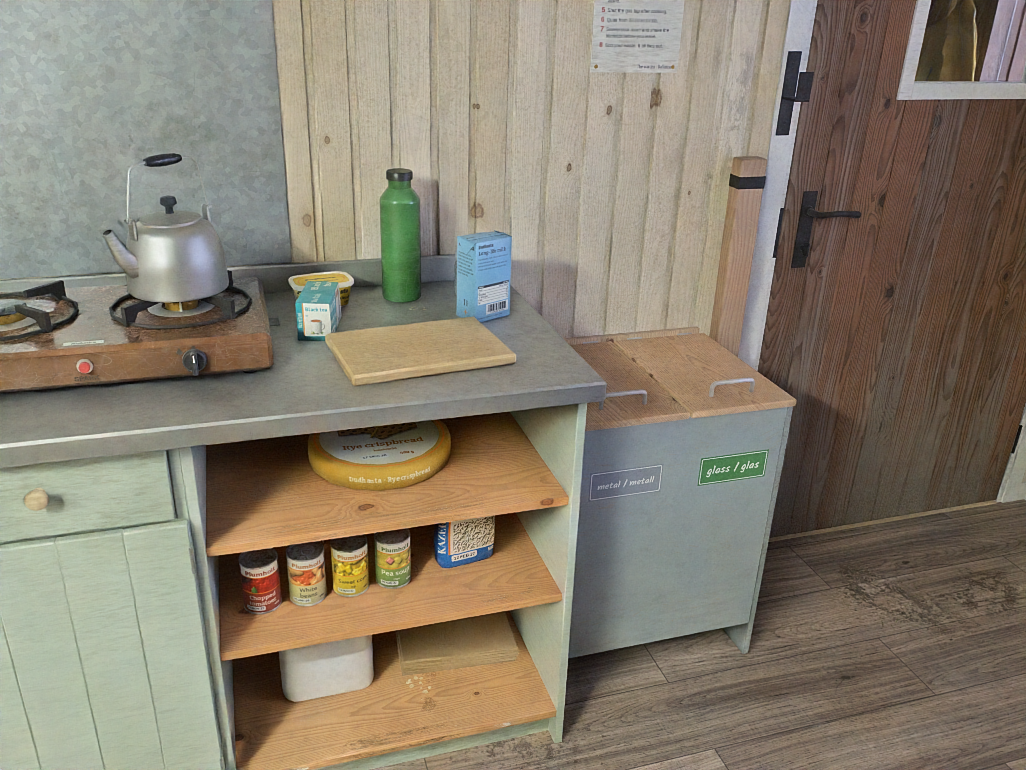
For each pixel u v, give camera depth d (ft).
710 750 6.340
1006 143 7.658
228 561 6.051
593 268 6.949
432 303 6.110
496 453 6.006
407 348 5.177
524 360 5.234
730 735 6.473
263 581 5.465
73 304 5.085
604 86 6.373
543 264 6.822
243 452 5.913
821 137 7.082
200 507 4.850
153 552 4.716
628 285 7.106
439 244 6.489
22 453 4.158
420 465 5.556
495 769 6.129
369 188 6.166
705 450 6.251
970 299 8.272
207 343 4.724
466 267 5.677
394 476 5.486
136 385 4.755
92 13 5.237
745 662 7.182
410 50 5.874
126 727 5.121
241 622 5.485
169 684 5.088
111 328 4.811
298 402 4.625
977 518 9.282
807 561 8.486
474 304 5.716
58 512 4.466
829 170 7.231
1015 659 7.313
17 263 5.671
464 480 5.668
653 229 6.967
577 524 5.586
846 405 8.350
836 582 8.197
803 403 8.177
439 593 5.803
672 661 7.167
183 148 5.687
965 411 8.864
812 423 8.313
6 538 4.440
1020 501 9.623
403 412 4.674
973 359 8.601
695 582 6.758
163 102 5.544
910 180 7.515
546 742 6.361
